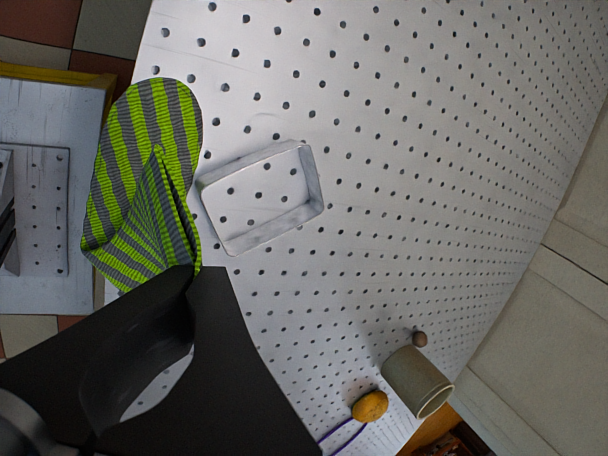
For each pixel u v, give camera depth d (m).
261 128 0.250
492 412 0.797
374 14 0.243
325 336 0.414
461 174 0.391
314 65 0.244
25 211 0.378
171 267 0.119
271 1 0.205
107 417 0.074
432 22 0.269
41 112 0.344
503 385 0.786
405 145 0.325
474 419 0.933
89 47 0.667
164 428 0.055
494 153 0.405
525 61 0.353
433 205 0.392
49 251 0.419
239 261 0.299
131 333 0.088
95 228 0.223
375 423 0.661
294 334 0.384
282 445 0.054
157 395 0.331
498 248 0.538
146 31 0.180
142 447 0.051
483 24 0.296
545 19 0.336
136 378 0.090
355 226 0.346
